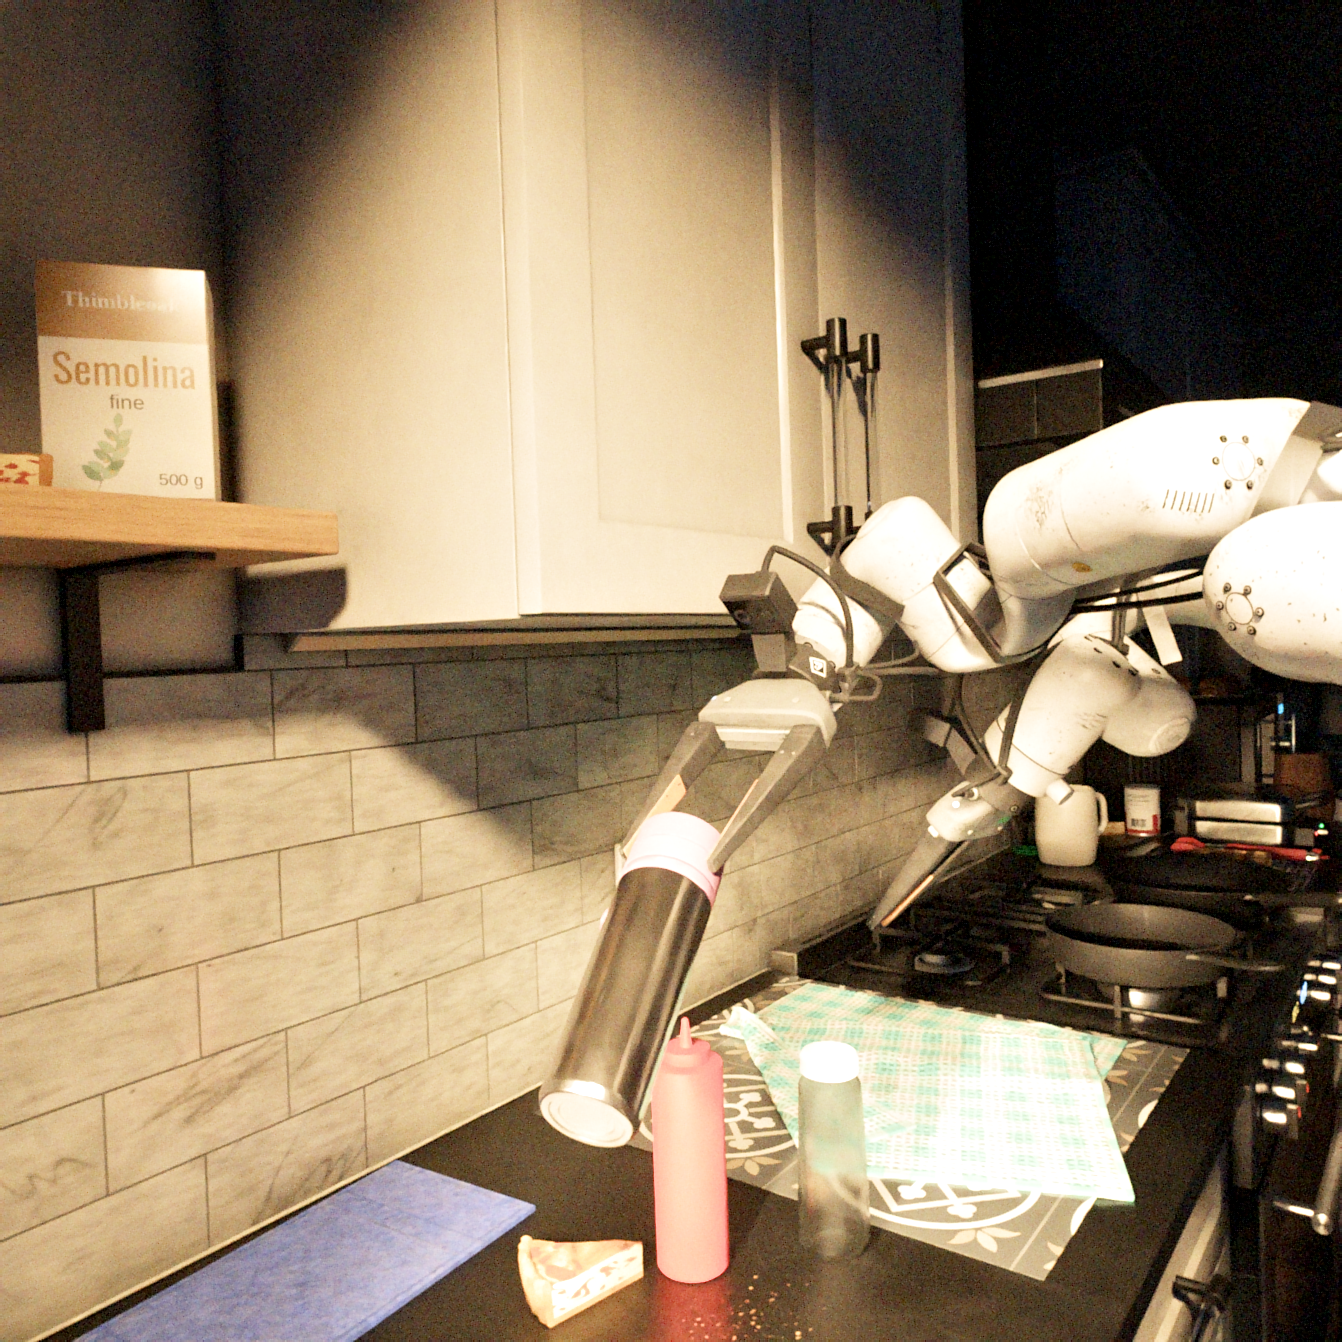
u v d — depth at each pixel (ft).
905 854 6.363
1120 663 2.885
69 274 2.342
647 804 2.379
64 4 2.608
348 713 3.208
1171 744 3.029
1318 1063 5.273
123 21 2.723
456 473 2.402
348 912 3.197
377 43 2.508
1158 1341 3.061
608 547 2.451
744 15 2.997
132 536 2.068
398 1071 3.343
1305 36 7.197
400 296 2.493
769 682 2.592
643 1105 1.811
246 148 2.839
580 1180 3.143
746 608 2.496
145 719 2.716
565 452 2.338
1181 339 7.615
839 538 3.110
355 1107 3.207
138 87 2.751
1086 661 2.857
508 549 2.314
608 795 4.170
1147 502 1.846
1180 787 8.342
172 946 2.763
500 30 2.277
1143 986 4.370
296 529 2.359
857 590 2.705
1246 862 5.863
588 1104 1.783
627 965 1.937
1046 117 5.777
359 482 2.609
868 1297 2.541
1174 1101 3.528
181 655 2.820
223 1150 2.866
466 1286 2.640
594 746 4.108
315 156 2.664
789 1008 4.496
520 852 3.779
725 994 4.744
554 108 2.327
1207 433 1.817
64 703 2.560
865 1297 2.542
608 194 2.506
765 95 3.082
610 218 2.510
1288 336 13.793
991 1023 4.227
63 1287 2.538
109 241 2.686
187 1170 2.786
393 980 3.327
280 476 2.803
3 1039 2.442
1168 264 7.208
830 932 5.323
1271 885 5.635
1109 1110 3.469
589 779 4.081
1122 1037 4.080
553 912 3.911
